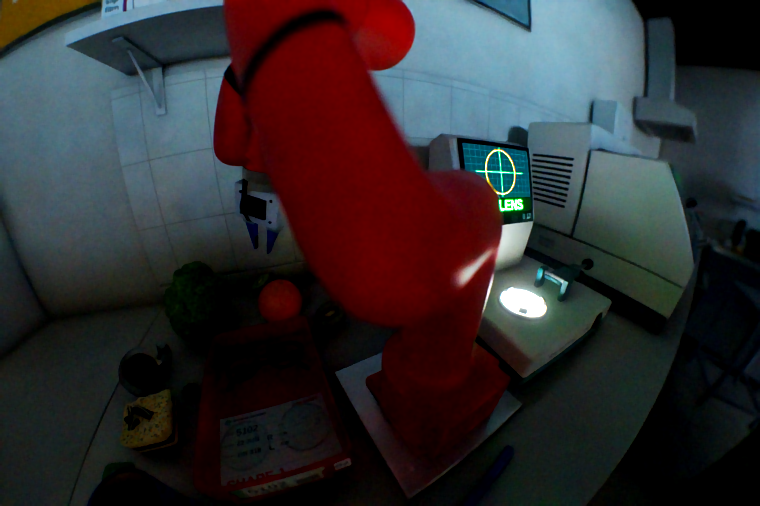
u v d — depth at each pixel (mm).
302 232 99
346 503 176
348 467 213
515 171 397
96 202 350
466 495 176
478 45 508
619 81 776
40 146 235
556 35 559
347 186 78
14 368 192
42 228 295
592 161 417
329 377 333
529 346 276
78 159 297
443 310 185
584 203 462
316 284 584
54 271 339
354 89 72
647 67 845
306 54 70
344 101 72
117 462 157
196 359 344
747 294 493
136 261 437
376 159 75
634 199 344
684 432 556
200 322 357
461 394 212
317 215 87
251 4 71
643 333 335
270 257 559
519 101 618
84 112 266
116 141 326
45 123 224
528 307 345
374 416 263
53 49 165
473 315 188
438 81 517
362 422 256
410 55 474
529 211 425
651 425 693
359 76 73
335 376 325
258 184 352
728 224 837
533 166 581
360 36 140
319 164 79
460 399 206
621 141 468
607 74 724
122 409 226
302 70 72
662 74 741
